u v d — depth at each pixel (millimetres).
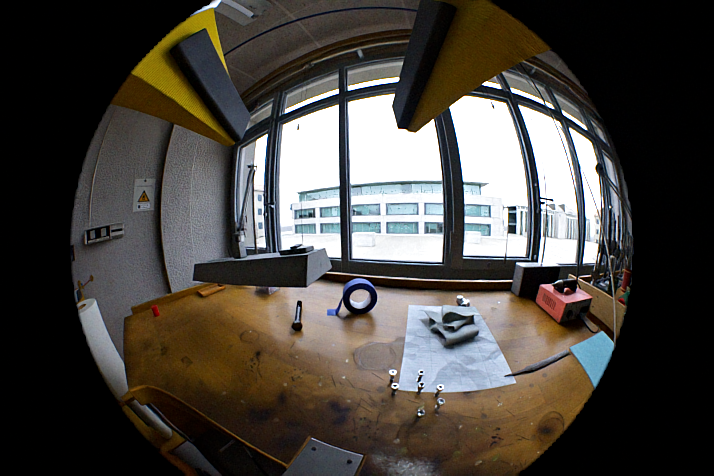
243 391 161
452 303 438
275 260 292
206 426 135
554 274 300
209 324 314
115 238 294
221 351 236
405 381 202
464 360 216
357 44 513
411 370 224
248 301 480
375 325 375
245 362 226
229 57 422
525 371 125
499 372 157
